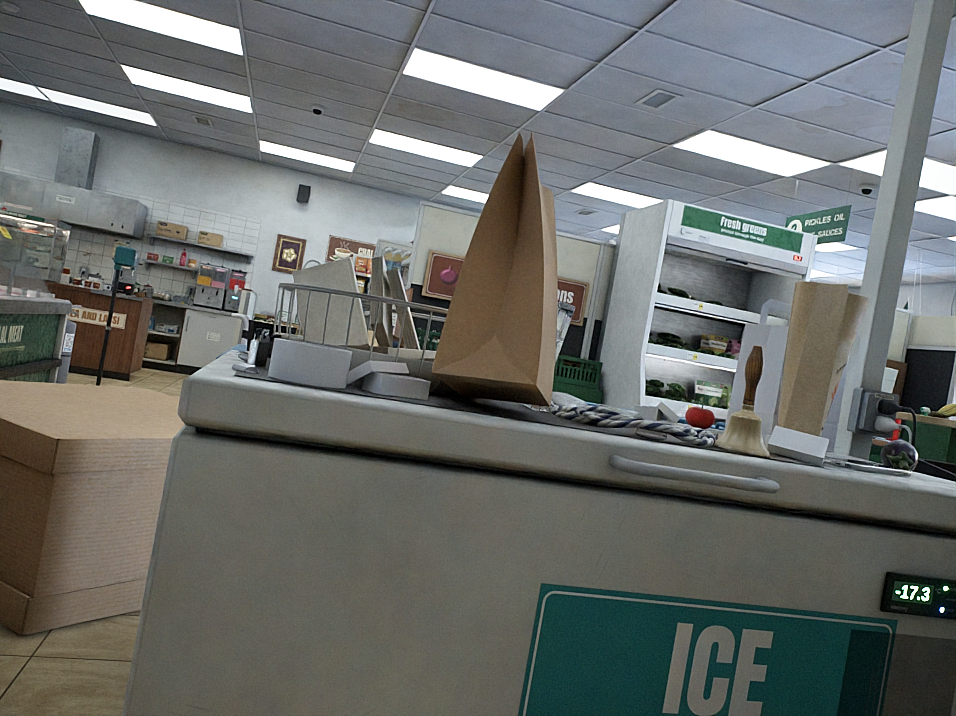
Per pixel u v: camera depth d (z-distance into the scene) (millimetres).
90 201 9513
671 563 1020
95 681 1871
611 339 4689
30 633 2052
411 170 9477
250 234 10595
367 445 910
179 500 858
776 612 1064
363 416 902
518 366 975
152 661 860
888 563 1109
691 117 5910
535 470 969
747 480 985
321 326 1285
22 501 2117
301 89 6982
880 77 4694
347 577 911
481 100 6384
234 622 880
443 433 928
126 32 6317
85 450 2099
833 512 1086
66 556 2110
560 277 4785
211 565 871
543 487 969
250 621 885
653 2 4255
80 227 10044
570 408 1332
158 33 6180
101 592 2204
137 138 10180
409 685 937
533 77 5671
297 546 894
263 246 10649
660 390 4746
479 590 954
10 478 2154
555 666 984
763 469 1045
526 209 1048
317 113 7392
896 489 1102
